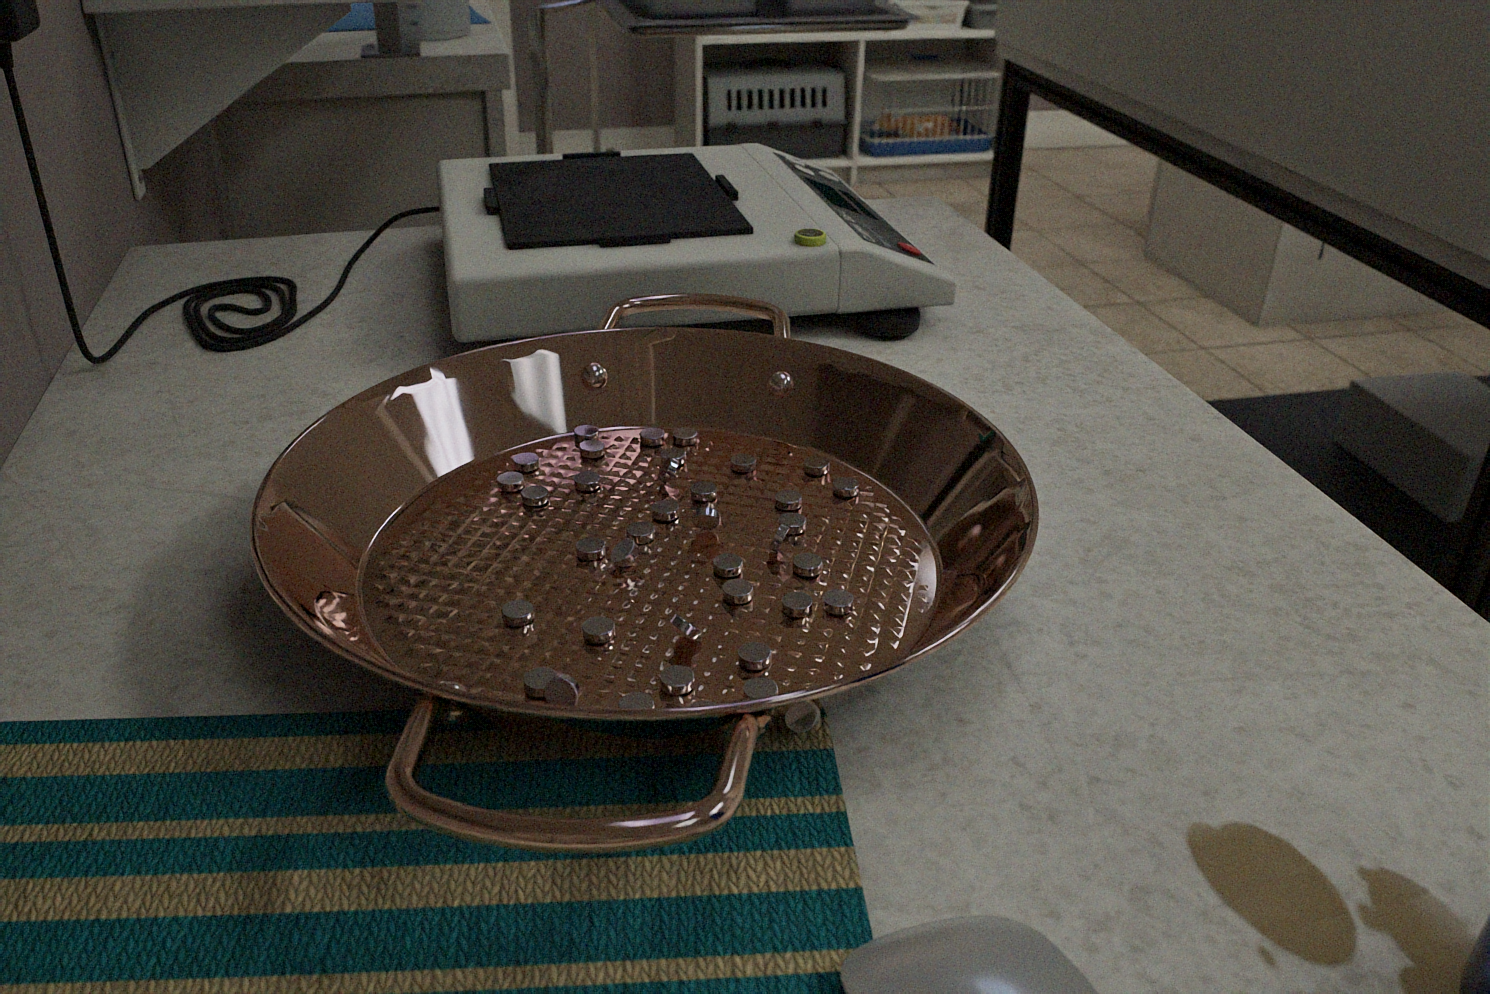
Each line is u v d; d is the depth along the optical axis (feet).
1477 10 2.993
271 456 1.846
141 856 1.131
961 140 13.411
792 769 1.252
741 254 2.159
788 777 1.242
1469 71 3.042
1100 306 10.309
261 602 1.515
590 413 1.926
